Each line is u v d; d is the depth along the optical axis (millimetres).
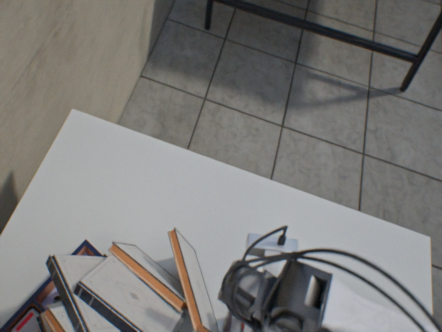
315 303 621
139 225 1144
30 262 1062
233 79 2620
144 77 2540
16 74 1302
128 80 2339
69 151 1231
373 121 2588
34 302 972
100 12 1779
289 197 1247
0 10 1159
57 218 1126
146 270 947
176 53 2667
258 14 2638
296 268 640
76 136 1259
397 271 1174
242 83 2613
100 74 1935
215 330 988
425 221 2283
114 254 964
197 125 2409
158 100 2463
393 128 2579
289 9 3016
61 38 1514
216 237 1154
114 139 1270
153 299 919
